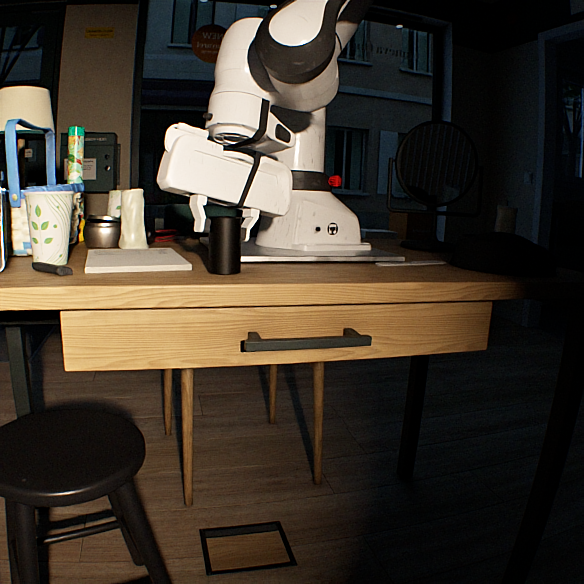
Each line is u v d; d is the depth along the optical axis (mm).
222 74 632
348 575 1037
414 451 1435
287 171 692
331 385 2225
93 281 568
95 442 762
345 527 1222
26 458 685
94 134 2771
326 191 883
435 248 1045
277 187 691
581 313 778
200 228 625
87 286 539
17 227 729
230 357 608
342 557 1102
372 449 1648
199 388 2127
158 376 2238
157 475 1427
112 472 676
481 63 3546
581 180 4116
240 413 1900
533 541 875
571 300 802
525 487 1380
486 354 2727
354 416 1909
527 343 2961
